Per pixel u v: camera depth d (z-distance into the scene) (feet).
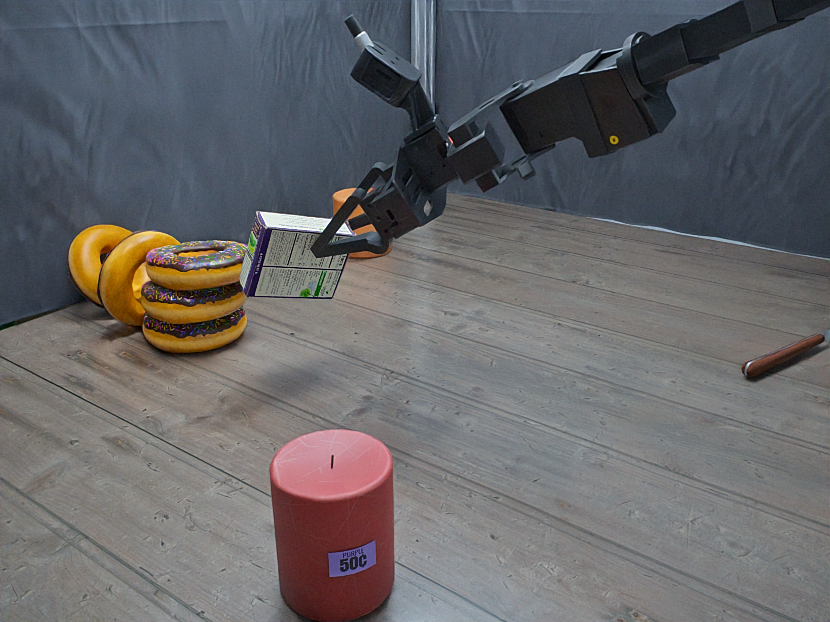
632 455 1.988
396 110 4.221
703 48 1.577
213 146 3.277
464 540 1.689
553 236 3.678
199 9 3.068
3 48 2.526
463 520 1.751
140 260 2.586
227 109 3.279
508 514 1.770
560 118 1.869
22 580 1.589
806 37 3.151
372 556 1.439
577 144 3.898
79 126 2.778
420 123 2.037
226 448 2.024
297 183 3.760
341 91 3.816
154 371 2.424
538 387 2.319
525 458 1.976
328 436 1.546
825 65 3.139
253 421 2.146
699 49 1.583
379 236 2.077
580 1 3.660
